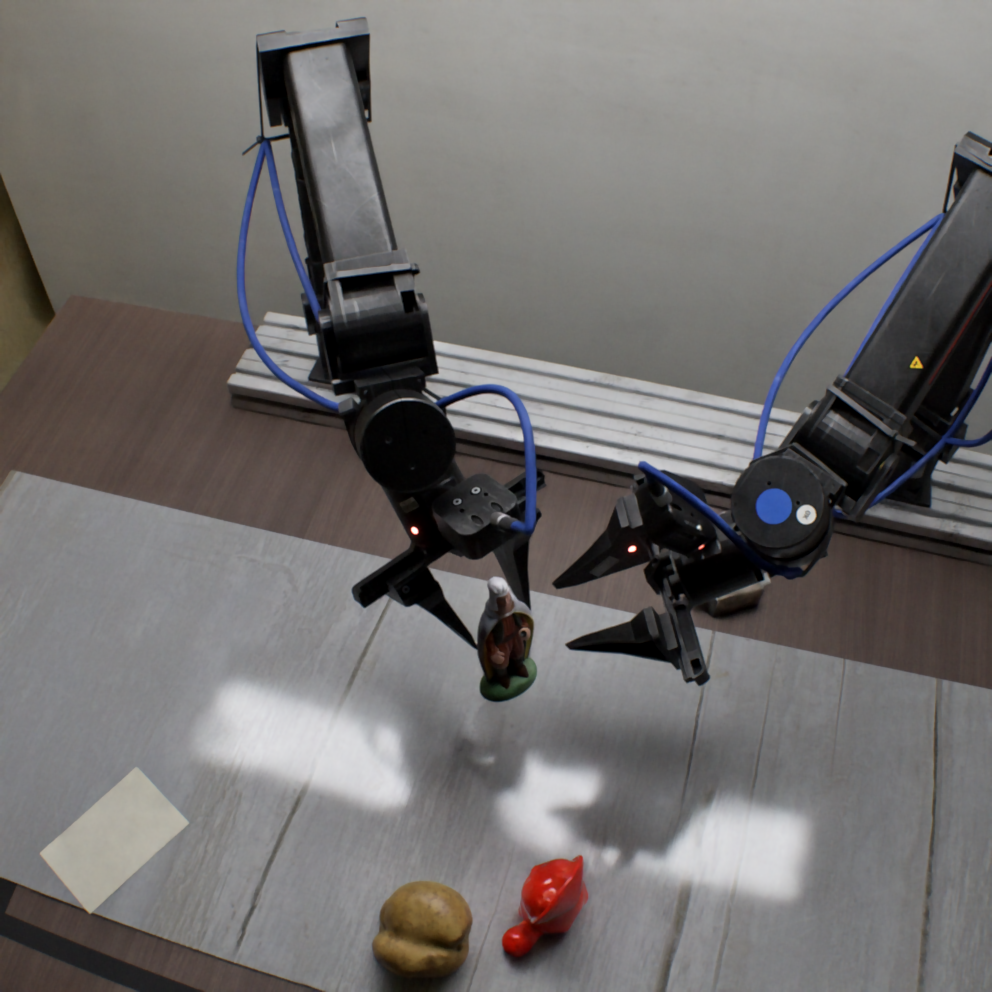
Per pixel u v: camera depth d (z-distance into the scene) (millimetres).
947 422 901
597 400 1115
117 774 901
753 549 724
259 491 1094
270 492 1094
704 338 1638
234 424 1150
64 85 1532
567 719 937
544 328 1713
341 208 715
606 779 902
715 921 824
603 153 1413
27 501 1085
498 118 1410
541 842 868
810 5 1156
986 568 1033
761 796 890
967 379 869
